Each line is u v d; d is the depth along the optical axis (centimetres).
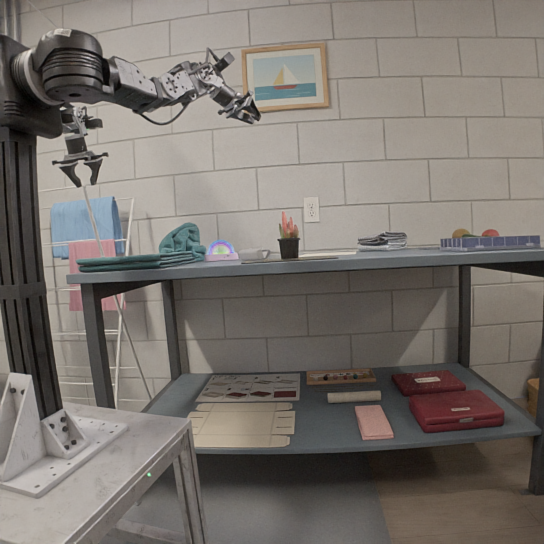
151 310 178.0
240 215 170.8
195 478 78.1
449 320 168.9
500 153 160.0
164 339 179.3
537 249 94.8
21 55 52.0
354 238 168.4
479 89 157.8
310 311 172.8
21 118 53.1
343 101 162.9
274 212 169.7
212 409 133.7
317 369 175.2
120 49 167.0
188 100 81.0
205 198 171.2
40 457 59.0
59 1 166.5
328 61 161.5
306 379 160.7
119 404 184.1
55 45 48.9
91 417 78.7
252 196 169.7
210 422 123.1
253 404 136.8
